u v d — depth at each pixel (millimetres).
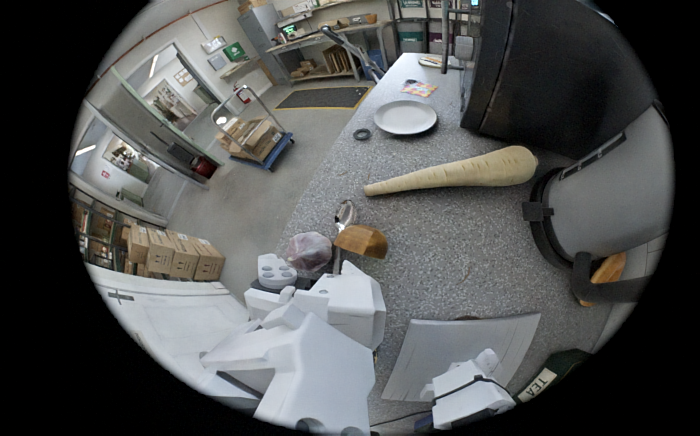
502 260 155
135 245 373
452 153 244
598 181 73
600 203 68
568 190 115
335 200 237
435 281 161
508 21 72
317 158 1488
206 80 1600
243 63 1923
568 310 77
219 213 1387
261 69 2460
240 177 1579
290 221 231
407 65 429
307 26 1746
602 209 65
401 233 199
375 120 291
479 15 86
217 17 998
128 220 774
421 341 113
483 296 137
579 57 55
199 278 811
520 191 192
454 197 210
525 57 100
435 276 164
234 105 2317
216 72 1691
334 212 228
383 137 282
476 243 174
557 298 98
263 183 1463
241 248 1150
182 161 1617
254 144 1256
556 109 131
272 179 1465
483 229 181
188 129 3312
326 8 1399
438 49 1467
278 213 1268
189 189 1738
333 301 57
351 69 2086
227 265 1076
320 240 180
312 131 1703
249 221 1275
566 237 107
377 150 270
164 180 2216
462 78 270
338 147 288
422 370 86
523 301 117
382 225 208
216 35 1249
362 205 227
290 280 70
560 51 66
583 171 97
